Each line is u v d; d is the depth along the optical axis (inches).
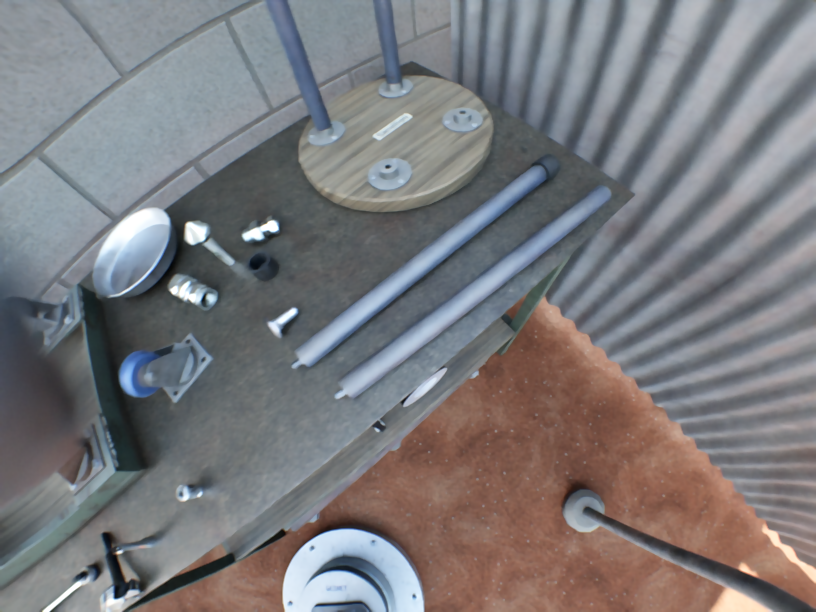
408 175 15.17
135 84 15.37
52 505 10.28
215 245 13.96
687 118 16.79
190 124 19.80
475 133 16.21
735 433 28.59
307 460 11.34
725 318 23.21
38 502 10.35
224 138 22.40
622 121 20.54
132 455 11.07
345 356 12.90
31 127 12.34
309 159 16.59
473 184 16.04
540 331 46.45
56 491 10.56
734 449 29.40
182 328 14.19
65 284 20.09
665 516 34.44
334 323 12.47
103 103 14.65
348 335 12.74
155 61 15.33
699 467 36.21
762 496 28.74
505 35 23.63
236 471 11.34
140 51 14.18
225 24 16.49
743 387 24.65
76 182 16.49
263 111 22.82
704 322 25.60
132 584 8.82
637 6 14.33
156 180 20.79
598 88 20.28
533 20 20.76
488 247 14.39
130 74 14.78
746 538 30.84
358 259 14.78
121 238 15.90
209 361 13.26
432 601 33.61
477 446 40.87
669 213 22.38
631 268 29.53
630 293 31.33
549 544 35.11
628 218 26.29
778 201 14.52
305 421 11.95
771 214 15.35
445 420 42.63
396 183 15.02
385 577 33.80
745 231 17.60
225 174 18.46
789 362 19.10
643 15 14.63
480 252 14.32
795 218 14.38
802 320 16.76
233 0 15.63
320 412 12.05
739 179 16.06
